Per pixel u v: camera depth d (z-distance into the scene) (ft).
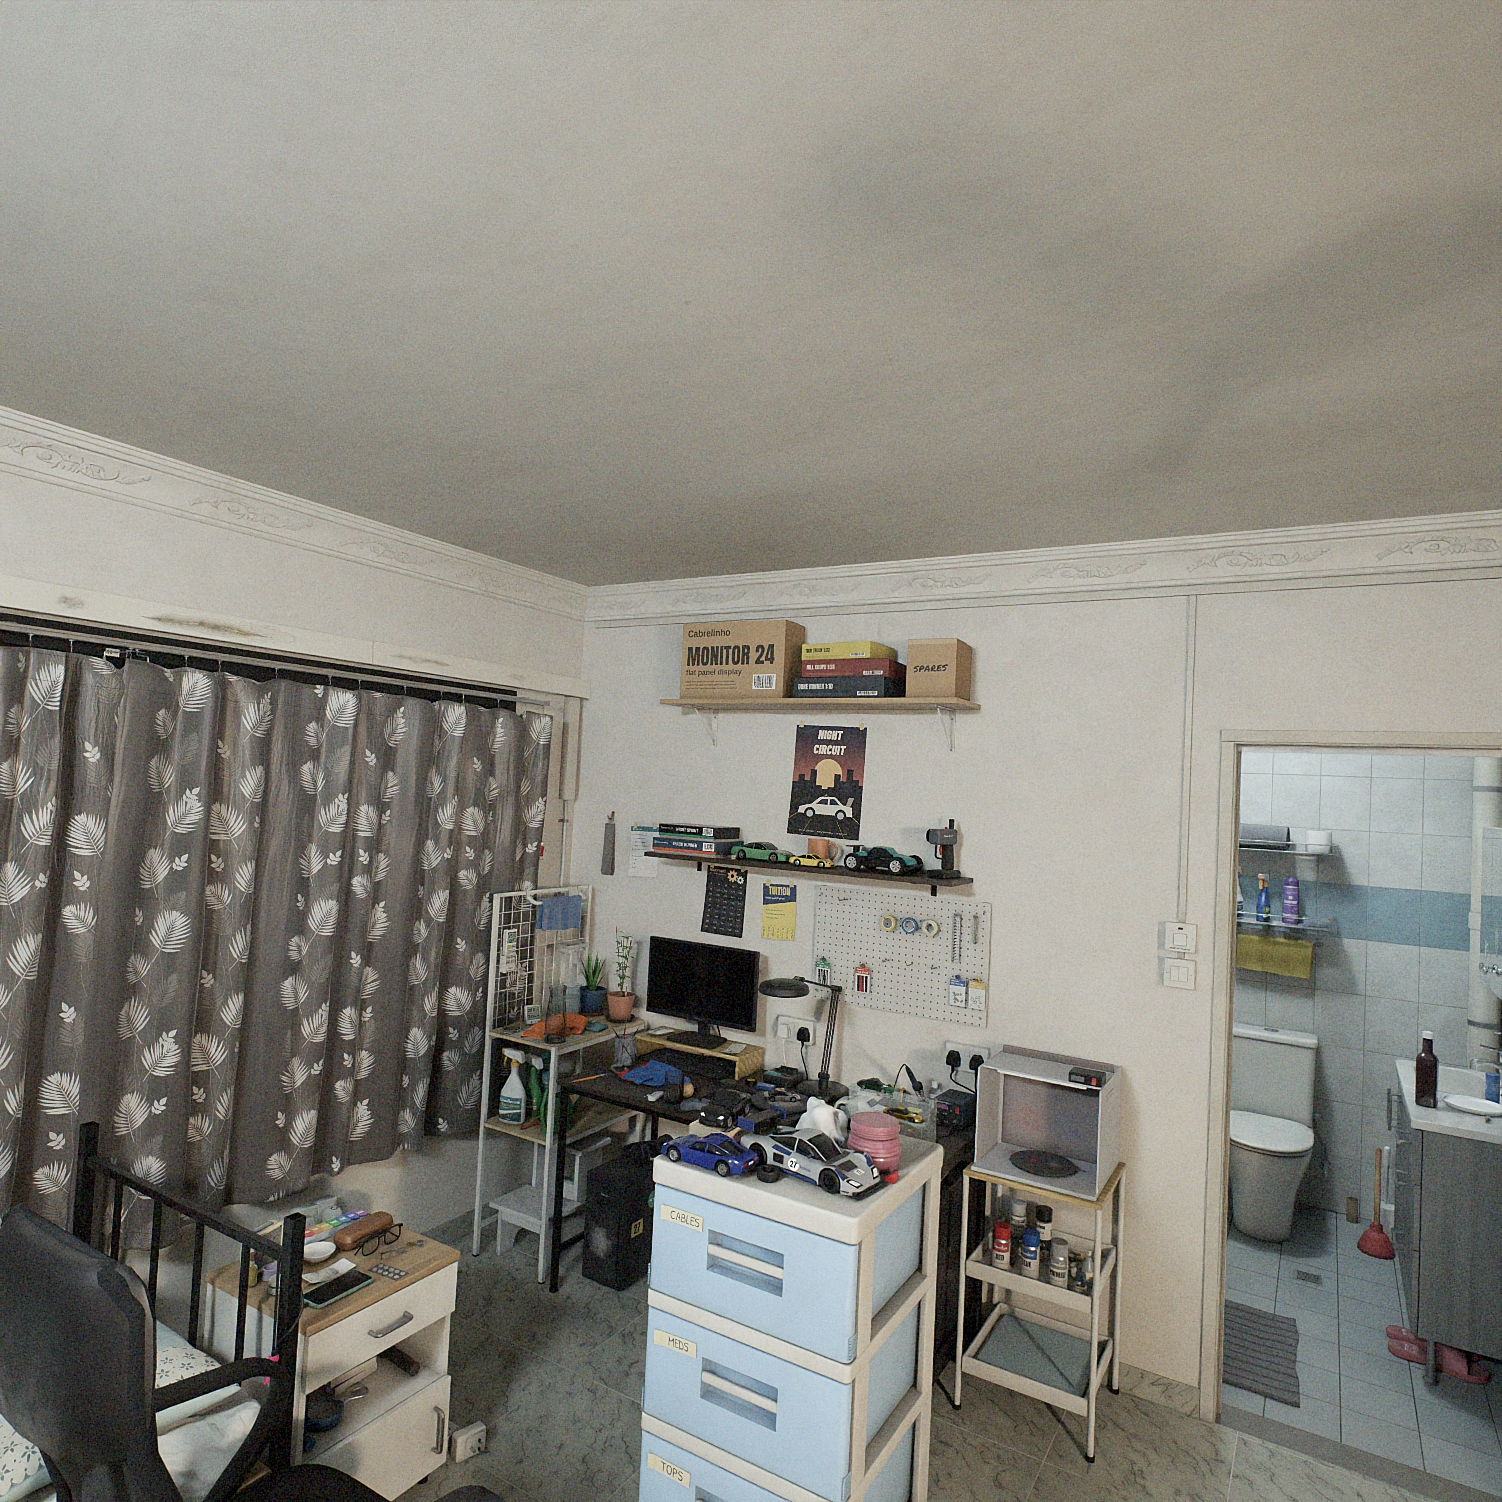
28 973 7.804
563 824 13.672
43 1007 8.109
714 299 5.325
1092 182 4.160
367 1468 7.365
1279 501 8.306
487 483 8.915
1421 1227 10.153
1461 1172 10.005
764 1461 5.146
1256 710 9.462
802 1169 5.390
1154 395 6.287
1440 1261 10.054
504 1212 11.840
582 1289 11.160
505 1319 10.469
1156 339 5.531
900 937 11.170
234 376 6.722
